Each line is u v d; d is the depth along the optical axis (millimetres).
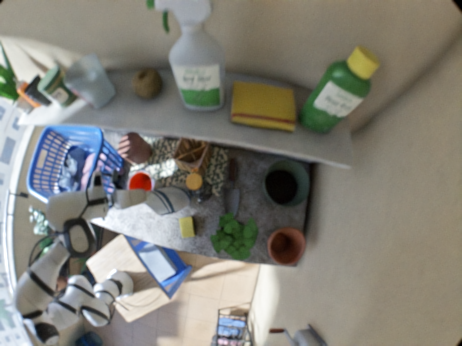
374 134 398
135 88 324
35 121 372
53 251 308
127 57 356
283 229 637
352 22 173
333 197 601
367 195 407
